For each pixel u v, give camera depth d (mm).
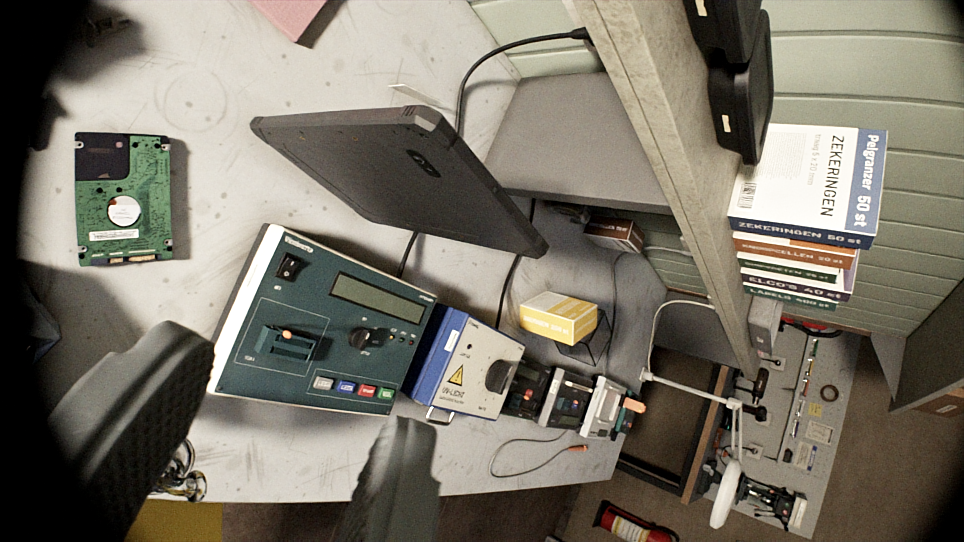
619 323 1175
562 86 614
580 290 956
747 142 358
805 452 2441
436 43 529
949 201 534
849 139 445
